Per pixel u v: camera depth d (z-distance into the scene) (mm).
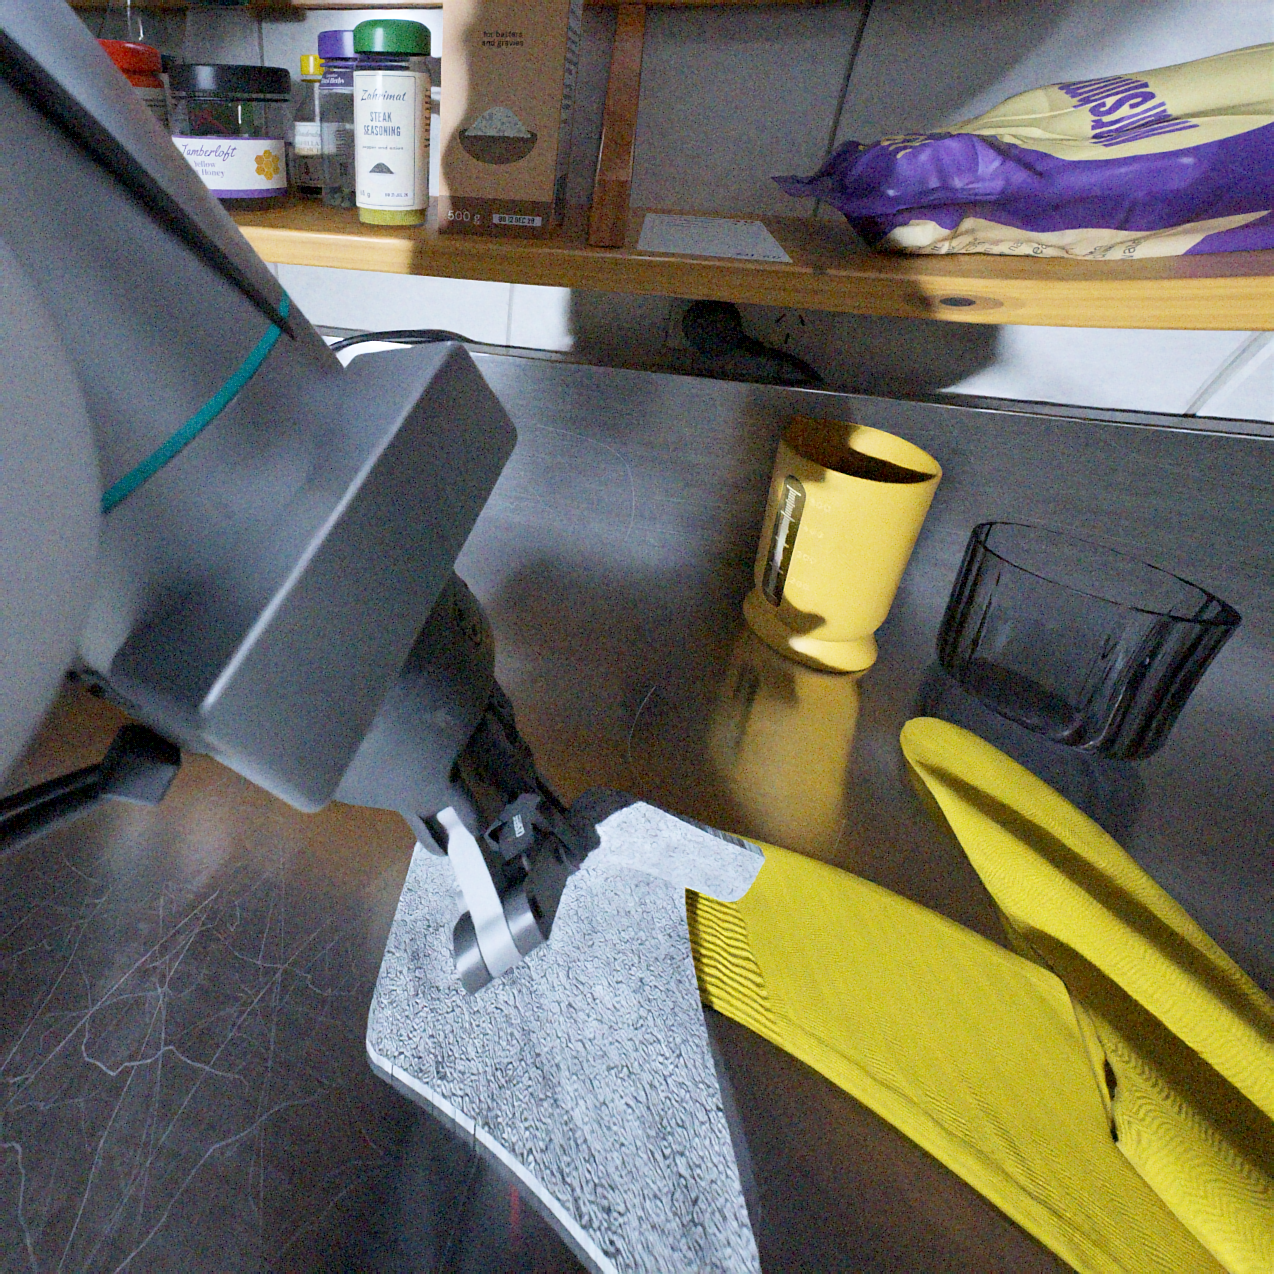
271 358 140
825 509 405
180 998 286
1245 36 422
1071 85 351
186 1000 285
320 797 119
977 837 353
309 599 121
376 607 132
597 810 273
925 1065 293
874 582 412
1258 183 314
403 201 381
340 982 286
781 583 443
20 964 301
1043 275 310
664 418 520
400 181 376
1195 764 426
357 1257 250
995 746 406
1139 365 475
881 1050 292
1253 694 479
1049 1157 289
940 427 472
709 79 470
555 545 558
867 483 388
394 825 339
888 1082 287
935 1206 275
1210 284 294
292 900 309
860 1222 268
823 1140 275
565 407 538
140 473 120
